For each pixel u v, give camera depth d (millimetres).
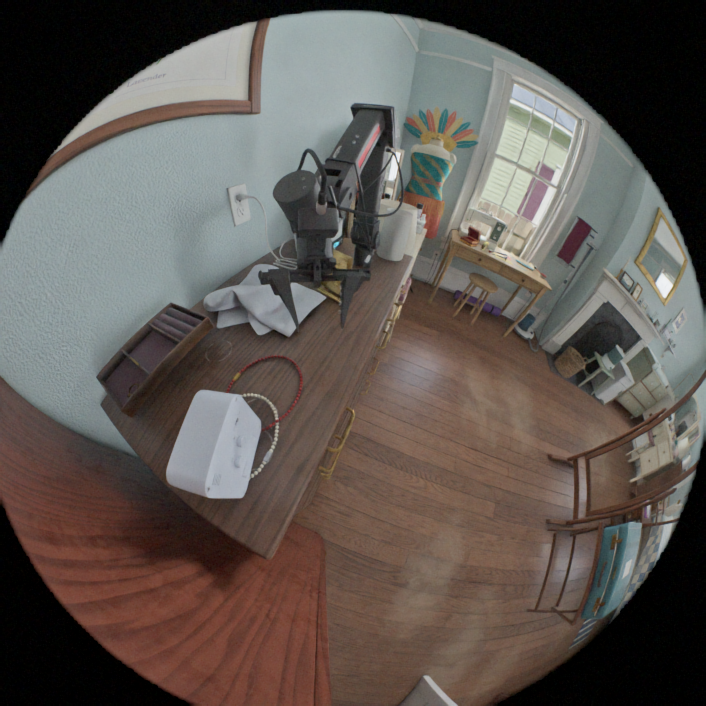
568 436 1267
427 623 600
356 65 303
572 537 762
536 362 1750
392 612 656
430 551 852
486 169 1145
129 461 340
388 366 1536
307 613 199
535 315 1942
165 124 136
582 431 1296
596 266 1052
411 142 1228
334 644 533
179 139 190
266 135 356
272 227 610
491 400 1432
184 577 149
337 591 724
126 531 146
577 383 1647
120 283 263
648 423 422
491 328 1965
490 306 2048
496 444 1224
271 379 343
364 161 266
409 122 1013
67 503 85
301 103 345
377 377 1469
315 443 288
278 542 211
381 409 1327
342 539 883
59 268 126
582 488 981
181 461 153
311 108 389
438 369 1561
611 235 751
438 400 1398
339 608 669
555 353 1872
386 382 1451
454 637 515
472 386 1494
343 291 289
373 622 622
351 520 942
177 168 237
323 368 365
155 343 305
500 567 755
